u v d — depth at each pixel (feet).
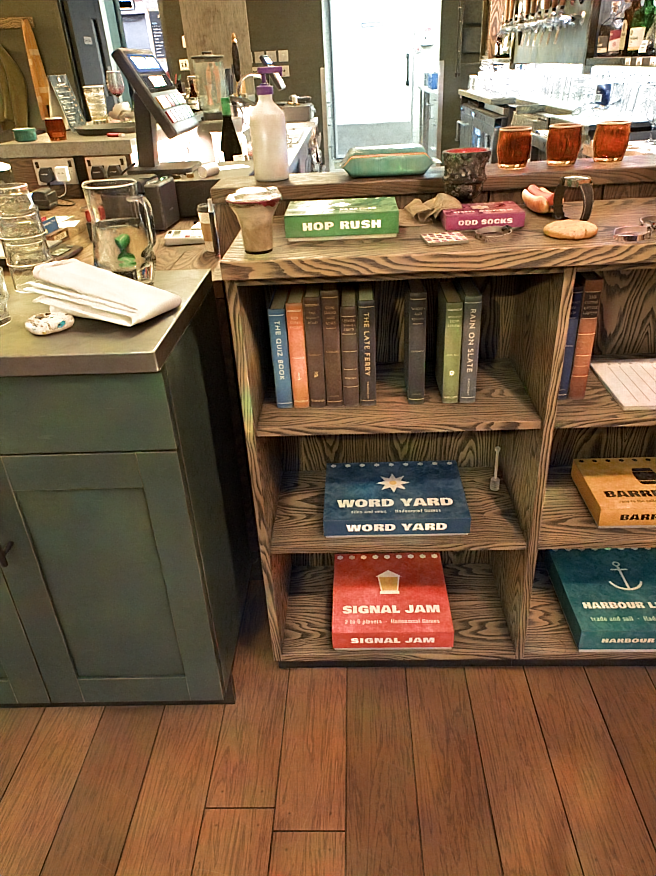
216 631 4.352
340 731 4.671
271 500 4.580
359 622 4.869
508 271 3.421
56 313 3.596
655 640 4.680
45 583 4.075
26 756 4.637
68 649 4.366
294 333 3.937
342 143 31.330
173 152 10.001
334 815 4.162
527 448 4.265
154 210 6.086
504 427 3.919
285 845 4.022
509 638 4.917
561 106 11.287
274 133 4.328
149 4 32.265
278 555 4.872
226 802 4.270
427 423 3.926
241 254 3.455
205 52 9.463
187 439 3.754
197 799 4.297
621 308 4.513
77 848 4.077
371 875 3.854
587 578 5.115
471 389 4.086
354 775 4.383
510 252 3.276
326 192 4.343
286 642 4.985
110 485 3.686
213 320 4.513
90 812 4.265
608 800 4.171
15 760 4.616
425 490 4.642
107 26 25.447
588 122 8.767
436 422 3.930
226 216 4.481
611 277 4.411
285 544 4.442
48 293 3.622
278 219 4.190
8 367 3.272
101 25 22.463
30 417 3.484
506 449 4.884
